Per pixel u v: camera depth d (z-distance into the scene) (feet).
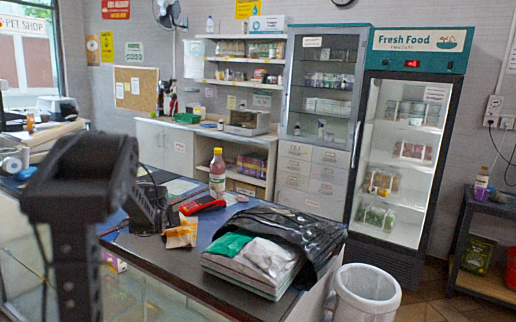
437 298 7.040
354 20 8.355
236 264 2.561
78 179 1.155
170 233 3.274
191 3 11.058
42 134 5.417
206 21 10.861
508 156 7.146
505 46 6.825
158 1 10.603
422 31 6.019
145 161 11.494
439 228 8.180
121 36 13.287
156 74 12.533
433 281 7.641
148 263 2.912
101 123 15.163
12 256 4.835
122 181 1.098
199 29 11.080
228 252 2.647
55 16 13.646
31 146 5.260
